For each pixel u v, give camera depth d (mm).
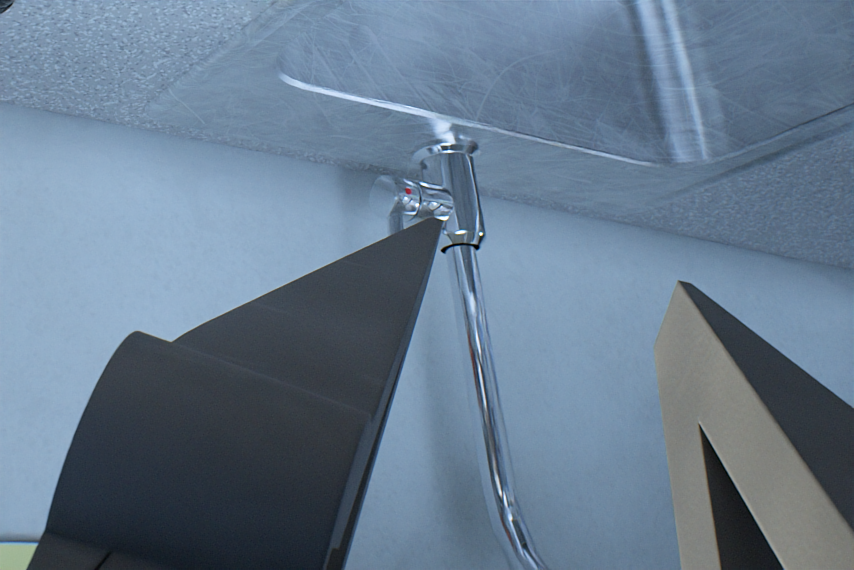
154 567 92
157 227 976
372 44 982
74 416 877
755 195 1162
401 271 142
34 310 896
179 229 986
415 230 156
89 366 898
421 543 970
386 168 1081
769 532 123
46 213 934
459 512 1000
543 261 1167
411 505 981
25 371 873
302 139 1015
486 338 962
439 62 1011
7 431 849
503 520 899
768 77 1057
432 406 1032
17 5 814
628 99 1106
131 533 92
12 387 864
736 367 136
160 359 99
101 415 95
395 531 964
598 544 1054
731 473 133
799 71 1036
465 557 985
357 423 96
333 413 97
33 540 827
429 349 1056
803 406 130
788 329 1292
